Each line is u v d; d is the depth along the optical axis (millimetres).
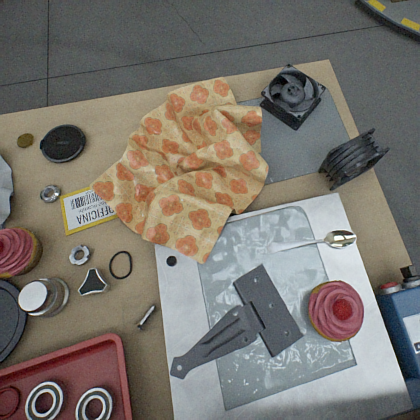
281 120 579
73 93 1588
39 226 491
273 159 552
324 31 1820
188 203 436
